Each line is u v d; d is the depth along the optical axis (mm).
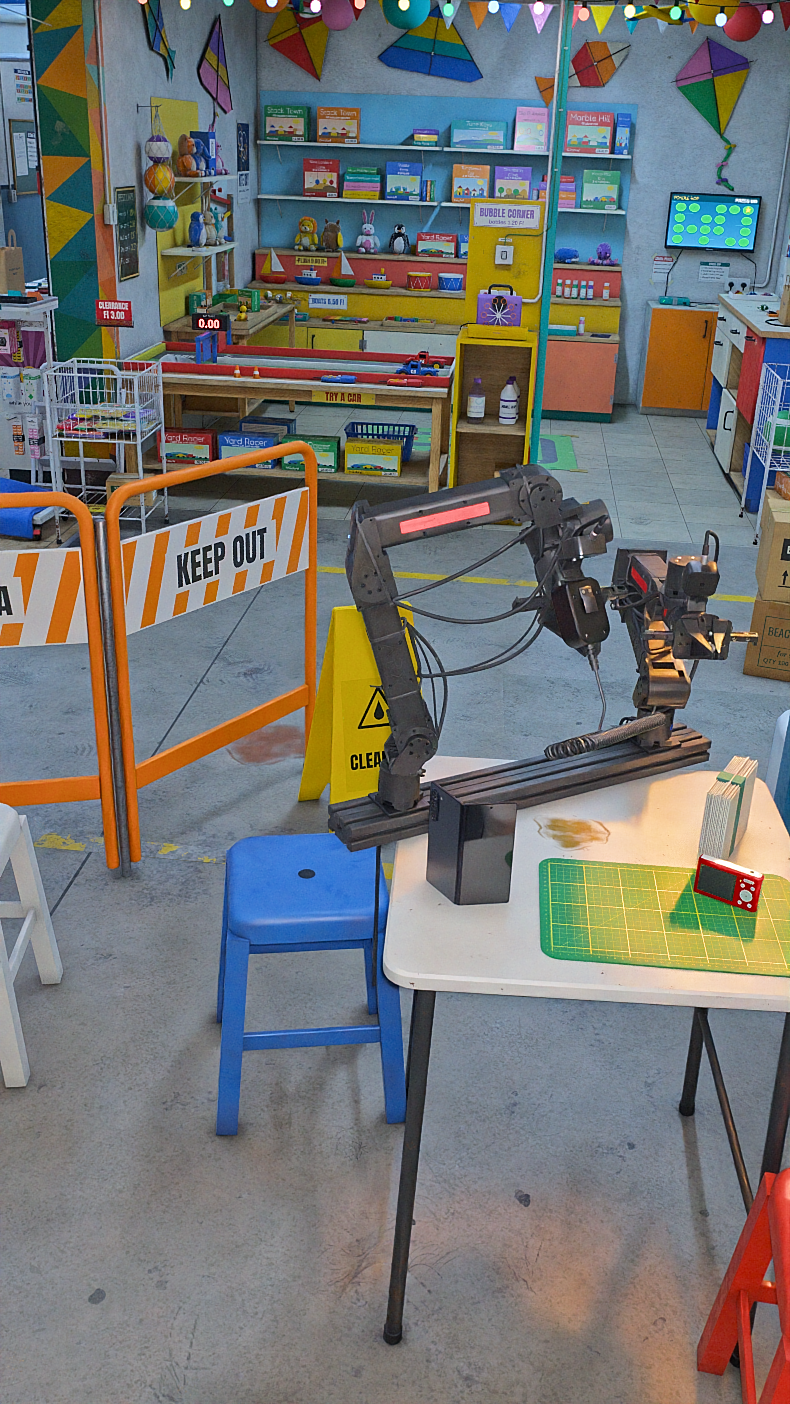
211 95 6983
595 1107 2306
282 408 8083
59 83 5095
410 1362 1805
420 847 1778
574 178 8069
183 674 4075
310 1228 2024
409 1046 2260
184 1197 2073
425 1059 1618
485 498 1604
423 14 6449
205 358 5828
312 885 2161
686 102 7808
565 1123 2265
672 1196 2113
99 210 5366
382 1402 1744
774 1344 1851
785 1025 1576
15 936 2726
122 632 2713
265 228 8416
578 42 7730
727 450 6593
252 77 7902
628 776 1975
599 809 1898
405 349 7926
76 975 2609
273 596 4791
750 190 7987
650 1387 1779
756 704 4020
